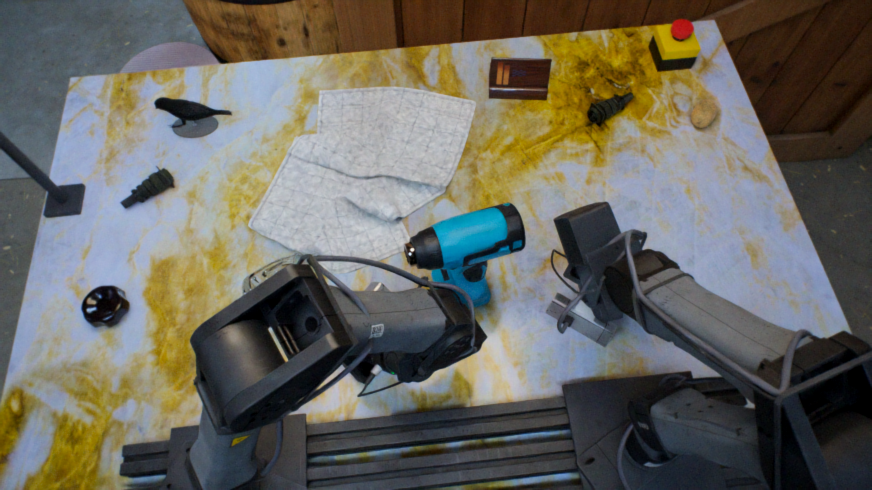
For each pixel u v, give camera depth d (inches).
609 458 31.73
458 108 44.97
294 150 42.81
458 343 26.93
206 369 19.55
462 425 33.24
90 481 33.71
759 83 66.87
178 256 39.96
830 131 75.51
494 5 54.93
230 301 38.46
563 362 36.35
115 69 89.98
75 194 41.71
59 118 85.97
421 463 32.36
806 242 39.72
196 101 45.87
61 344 37.34
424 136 43.86
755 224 40.38
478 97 45.63
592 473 31.41
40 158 82.88
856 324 70.42
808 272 38.75
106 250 40.24
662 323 21.57
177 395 35.81
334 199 41.56
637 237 27.34
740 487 31.58
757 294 38.13
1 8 96.16
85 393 35.95
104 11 95.51
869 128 74.35
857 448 17.51
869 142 81.97
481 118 44.73
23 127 85.34
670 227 40.37
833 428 18.14
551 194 41.68
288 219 40.60
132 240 40.56
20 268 75.36
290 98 45.86
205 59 72.83
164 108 42.26
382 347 23.07
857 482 17.19
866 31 60.89
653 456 29.91
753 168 42.38
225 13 65.91
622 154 43.09
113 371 36.52
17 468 34.09
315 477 32.13
